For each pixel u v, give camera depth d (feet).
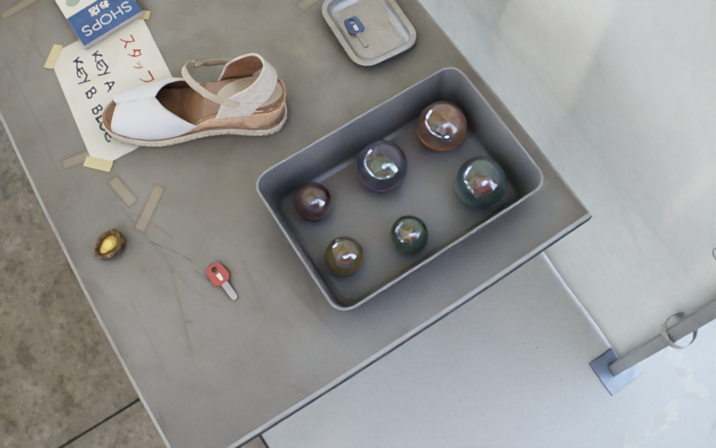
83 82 3.443
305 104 3.389
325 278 3.091
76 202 3.237
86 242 3.173
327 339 3.026
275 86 3.183
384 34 3.498
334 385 2.977
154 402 2.940
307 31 3.523
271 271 3.124
